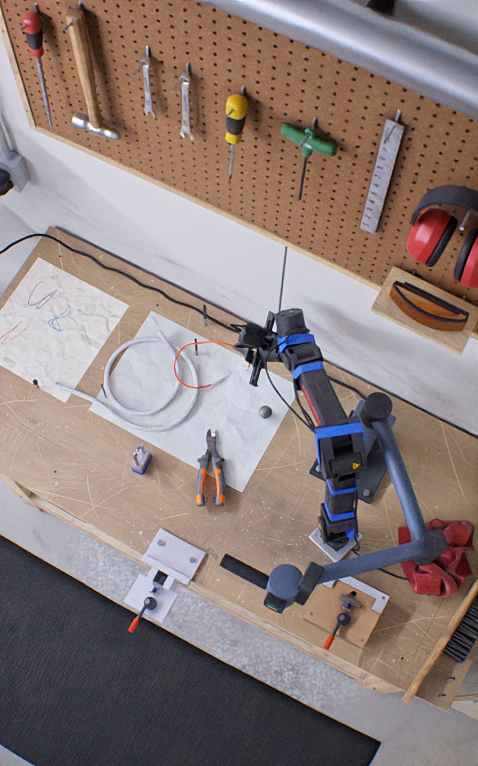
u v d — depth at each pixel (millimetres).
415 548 1668
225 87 1453
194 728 2792
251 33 1300
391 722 2811
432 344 1931
